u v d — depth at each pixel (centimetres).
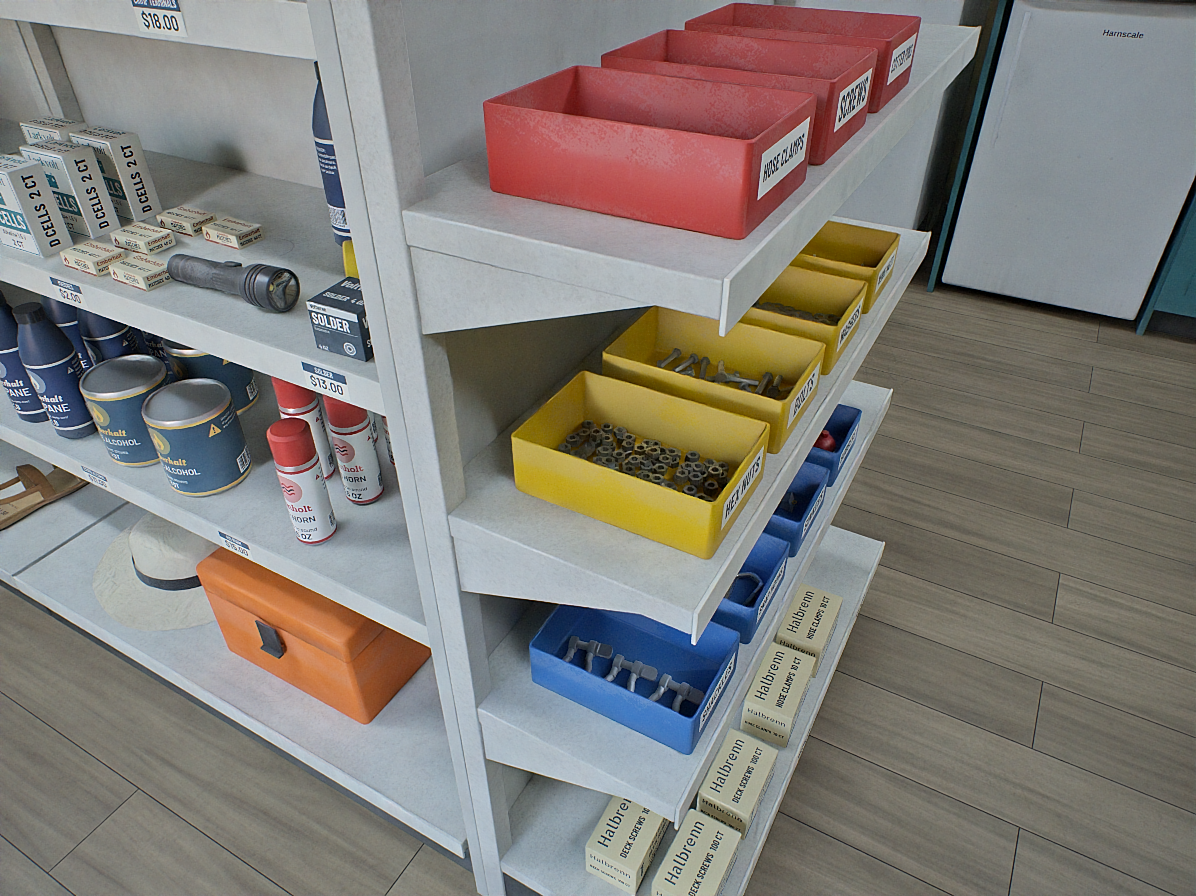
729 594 98.5
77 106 132.3
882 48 69.6
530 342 81.1
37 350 113.3
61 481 168.2
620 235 51.5
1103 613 155.8
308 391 105.5
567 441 77.8
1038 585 161.8
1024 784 128.1
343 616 115.0
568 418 78.9
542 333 82.6
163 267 89.6
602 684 83.2
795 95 56.0
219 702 126.7
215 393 109.6
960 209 246.9
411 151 54.5
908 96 76.8
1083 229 233.1
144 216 105.8
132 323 89.3
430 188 58.7
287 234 101.4
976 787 127.8
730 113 58.9
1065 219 234.1
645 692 88.4
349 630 112.9
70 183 96.8
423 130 59.2
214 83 114.5
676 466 75.7
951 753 132.6
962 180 246.9
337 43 50.4
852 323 91.9
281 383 103.5
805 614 130.1
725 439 74.6
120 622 139.0
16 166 92.1
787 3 111.1
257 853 120.7
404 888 116.4
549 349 84.9
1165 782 128.2
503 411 80.4
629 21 80.0
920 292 264.7
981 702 140.2
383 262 58.5
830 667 130.5
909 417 208.5
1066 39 212.5
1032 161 230.6
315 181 114.7
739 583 101.0
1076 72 215.1
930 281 262.7
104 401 109.8
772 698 117.6
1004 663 146.7
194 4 60.5
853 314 90.8
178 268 88.5
